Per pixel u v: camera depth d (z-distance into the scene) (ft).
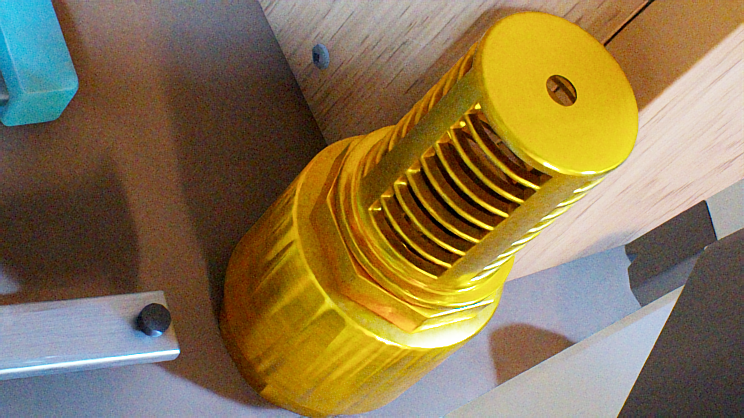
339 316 1.301
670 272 0.520
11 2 1.440
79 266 1.432
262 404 1.453
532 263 1.614
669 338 0.339
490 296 1.330
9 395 1.349
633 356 0.382
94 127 1.504
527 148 1.135
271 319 1.362
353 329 1.304
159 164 1.518
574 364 0.398
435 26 1.447
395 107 1.516
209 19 1.622
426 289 1.286
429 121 1.202
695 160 1.515
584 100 1.181
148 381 1.412
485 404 0.409
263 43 1.639
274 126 1.598
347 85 1.568
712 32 1.201
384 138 1.287
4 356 1.307
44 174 1.458
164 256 1.476
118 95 1.532
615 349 0.392
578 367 0.395
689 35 1.219
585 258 1.705
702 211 0.550
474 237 1.225
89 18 1.556
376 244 1.274
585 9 1.298
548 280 1.669
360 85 1.552
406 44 1.484
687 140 1.428
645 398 0.303
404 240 1.335
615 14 1.273
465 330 1.345
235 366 1.458
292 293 1.328
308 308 1.319
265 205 1.551
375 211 1.275
